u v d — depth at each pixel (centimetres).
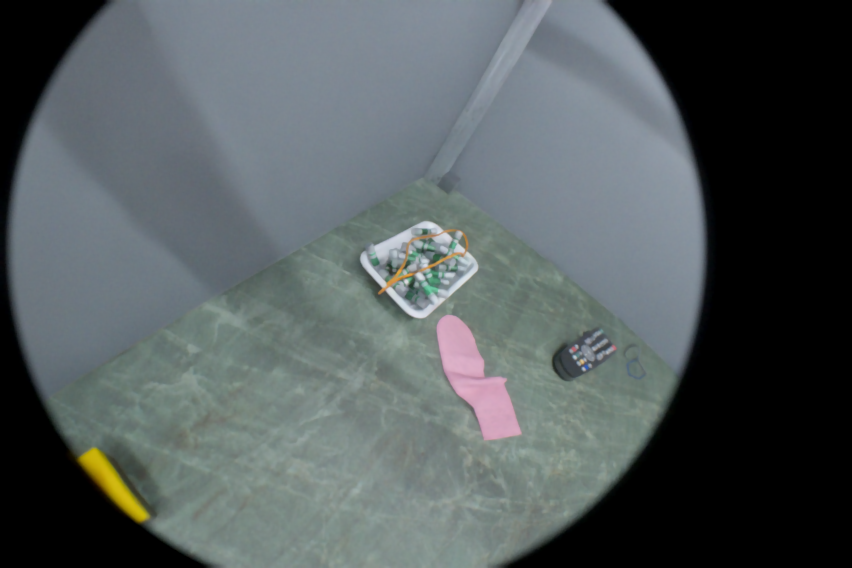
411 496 29.5
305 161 33.6
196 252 29.3
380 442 32.5
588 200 61.0
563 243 67.8
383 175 55.1
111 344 27.4
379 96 36.3
